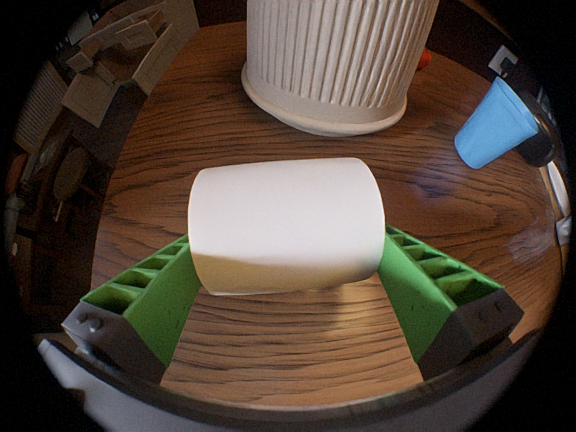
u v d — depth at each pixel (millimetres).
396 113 152
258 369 111
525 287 122
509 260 135
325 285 93
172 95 195
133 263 132
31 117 838
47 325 699
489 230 147
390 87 116
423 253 67
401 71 105
